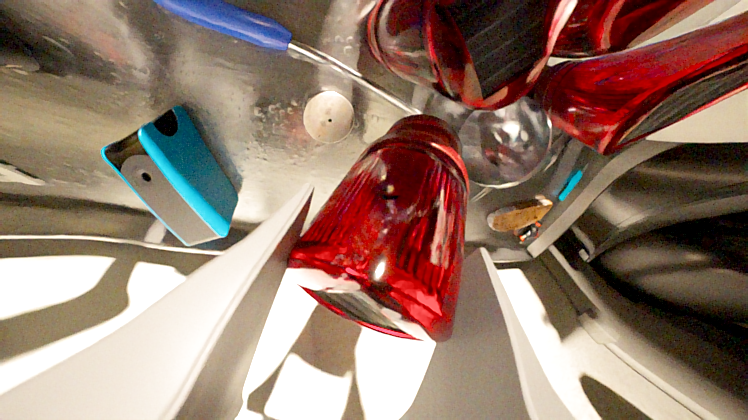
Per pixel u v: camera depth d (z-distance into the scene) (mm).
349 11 120
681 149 412
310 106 135
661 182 408
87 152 132
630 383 336
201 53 115
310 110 137
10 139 122
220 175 183
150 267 214
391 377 230
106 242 201
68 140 124
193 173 143
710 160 387
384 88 157
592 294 640
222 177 186
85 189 153
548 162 281
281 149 190
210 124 156
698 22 167
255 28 98
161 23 95
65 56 98
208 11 82
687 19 162
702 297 728
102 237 159
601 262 961
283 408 168
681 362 479
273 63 137
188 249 204
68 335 137
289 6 110
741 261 709
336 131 151
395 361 248
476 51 60
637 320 610
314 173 217
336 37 133
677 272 755
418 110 189
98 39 95
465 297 69
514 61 63
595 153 291
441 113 195
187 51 110
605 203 499
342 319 271
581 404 257
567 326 416
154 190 119
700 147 402
